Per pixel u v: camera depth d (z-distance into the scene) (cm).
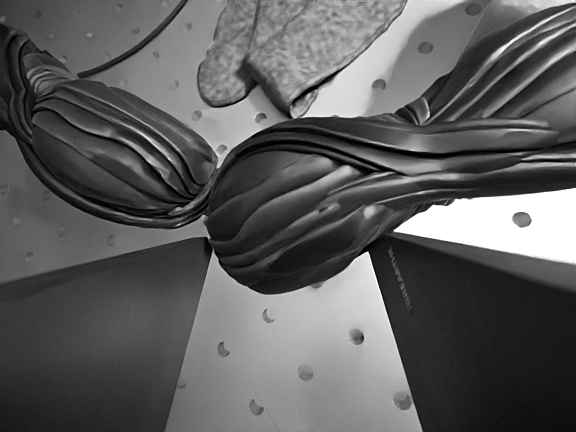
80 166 10.3
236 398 20.5
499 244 18.1
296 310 20.6
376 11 22.6
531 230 17.8
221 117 25.3
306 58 22.6
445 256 5.3
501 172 7.0
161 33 29.1
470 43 14.3
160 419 6.9
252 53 22.8
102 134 10.1
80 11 33.0
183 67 27.5
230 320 21.7
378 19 22.5
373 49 22.8
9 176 30.9
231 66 25.2
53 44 33.1
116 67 29.8
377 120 7.8
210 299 22.4
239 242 8.5
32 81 12.6
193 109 26.3
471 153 7.1
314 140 7.4
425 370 6.4
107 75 29.9
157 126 11.2
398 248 7.8
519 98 6.8
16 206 29.8
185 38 28.1
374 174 7.3
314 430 18.9
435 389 6.0
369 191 7.2
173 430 21.2
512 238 18.0
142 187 10.8
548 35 6.6
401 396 19.0
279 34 23.2
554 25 7.2
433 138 7.3
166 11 29.5
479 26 13.4
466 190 7.5
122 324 5.6
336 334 19.6
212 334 21.8
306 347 19.9
